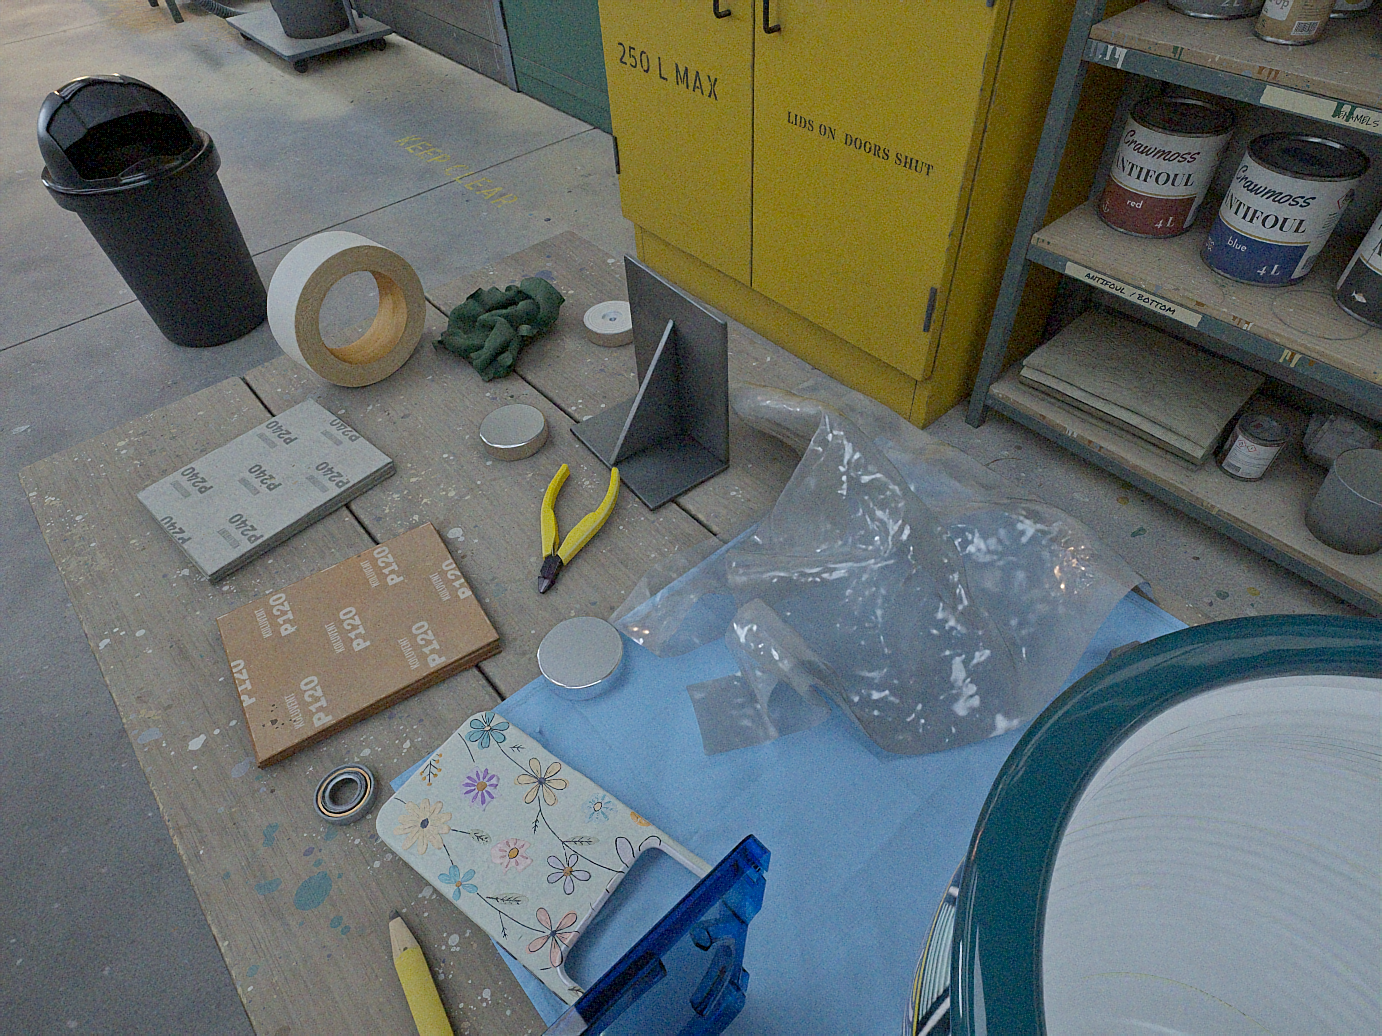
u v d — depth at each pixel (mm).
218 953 1213
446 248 2621
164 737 456
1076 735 196
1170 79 1254
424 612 495
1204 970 321
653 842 389
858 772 423
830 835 402
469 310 694
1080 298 1955
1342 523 1440
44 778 1417
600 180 2909
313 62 3884
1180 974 325
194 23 4384
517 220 2730
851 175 1648
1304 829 279
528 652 484
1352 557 1469
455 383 665
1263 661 208
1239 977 316
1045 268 1903
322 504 562
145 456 620
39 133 1890
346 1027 356
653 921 378
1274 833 285
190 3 4648
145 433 639
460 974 369
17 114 3575
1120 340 1809
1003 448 1886
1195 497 1590
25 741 1468
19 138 3388
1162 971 327
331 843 412
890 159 1556
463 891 379
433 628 486
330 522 565
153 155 2195
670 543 538
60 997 1181
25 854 1327
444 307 742
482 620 489
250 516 556
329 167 3074
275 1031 356
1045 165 1475
